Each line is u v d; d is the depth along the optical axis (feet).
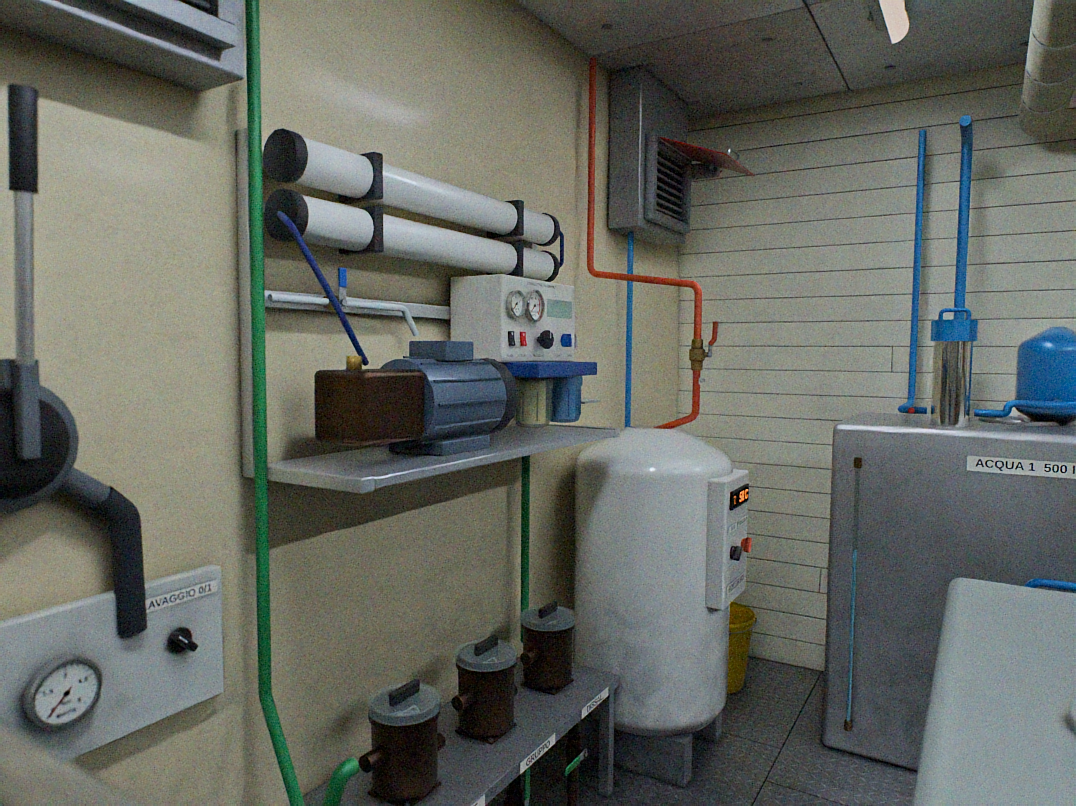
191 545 4.013
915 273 8.119
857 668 7.178
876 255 8.885
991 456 6.496
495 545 6.544
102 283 3.552
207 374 4.051
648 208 8.014
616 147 8.031
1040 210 8.027
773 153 9.221
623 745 6.985
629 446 6.826
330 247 4.766
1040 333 7.130
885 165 8.660
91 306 3.513
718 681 6.886
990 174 8.189
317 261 4.679
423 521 5.681
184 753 4.030
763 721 7.916
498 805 6.416
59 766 1.087
